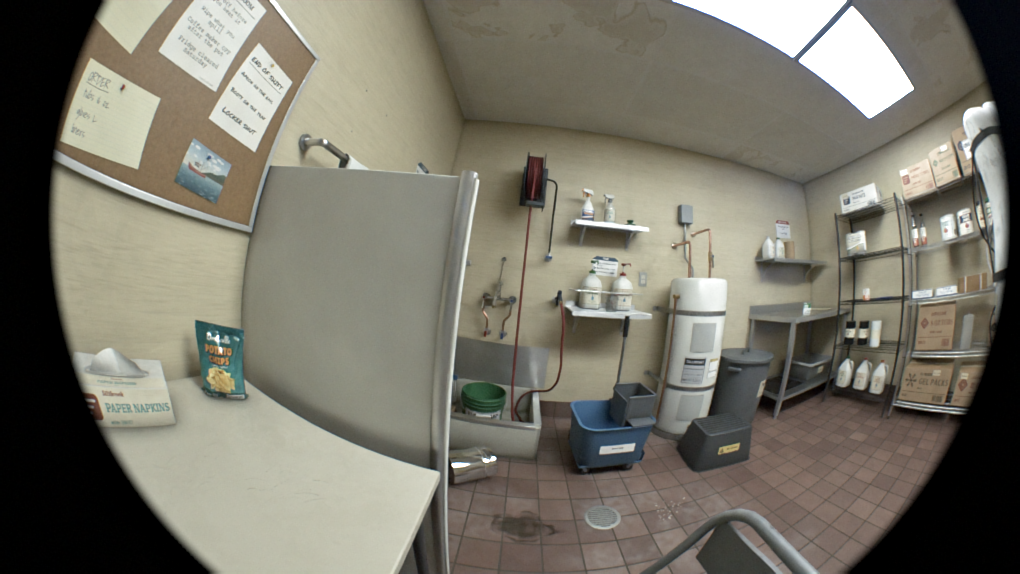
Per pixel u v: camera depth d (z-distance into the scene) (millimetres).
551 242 2048
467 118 2280
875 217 1114
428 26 1216
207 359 213
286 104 498
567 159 2207
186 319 223
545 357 1845
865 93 712
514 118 2221
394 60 1008
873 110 765
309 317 412
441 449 360
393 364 400
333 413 365
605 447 1005
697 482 769
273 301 414
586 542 501
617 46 1296
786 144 1679
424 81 1365
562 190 2144
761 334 1841
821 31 602
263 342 389
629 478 931
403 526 165
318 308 418
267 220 457
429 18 1191
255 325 397
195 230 275
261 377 365
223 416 172
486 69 1636
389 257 445
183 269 235
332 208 465
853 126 1045
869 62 510
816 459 483
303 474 179
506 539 519
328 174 483
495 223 2078
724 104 1520
